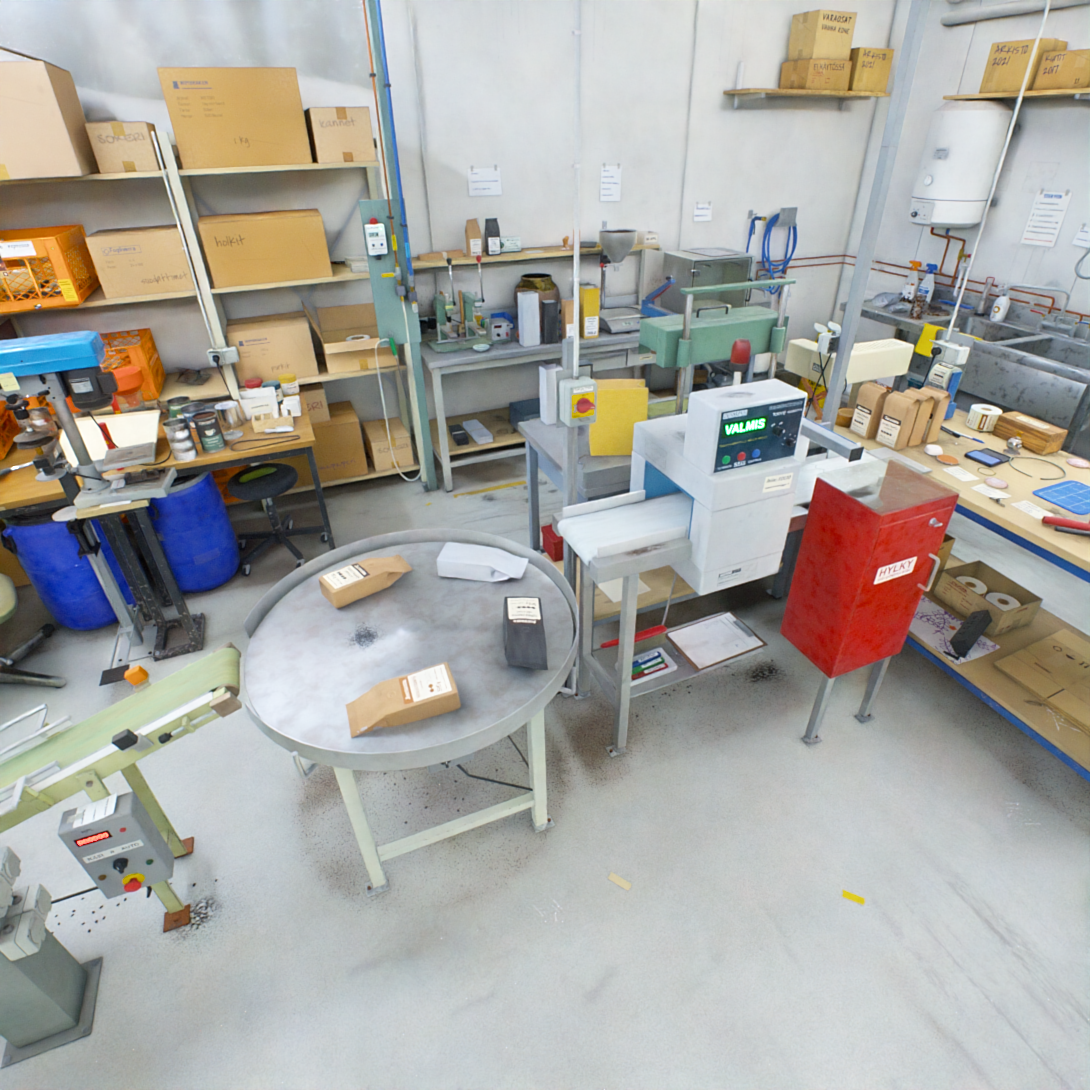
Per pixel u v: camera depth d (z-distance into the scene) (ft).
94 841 4.908
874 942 5.700
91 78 9.683
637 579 6.186
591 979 5.496
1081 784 7.041
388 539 7.033
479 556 6.470
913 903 5.986
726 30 12.982
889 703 8.132
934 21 13.391
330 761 4.610
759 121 14.243
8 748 5.116
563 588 6.359
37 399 10.140
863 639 6.768
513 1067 4.960
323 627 5.892
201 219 10.022
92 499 7.594
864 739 7.656
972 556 10.914
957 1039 5.049
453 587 6.391
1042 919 5.823
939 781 7.128
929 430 8.146
